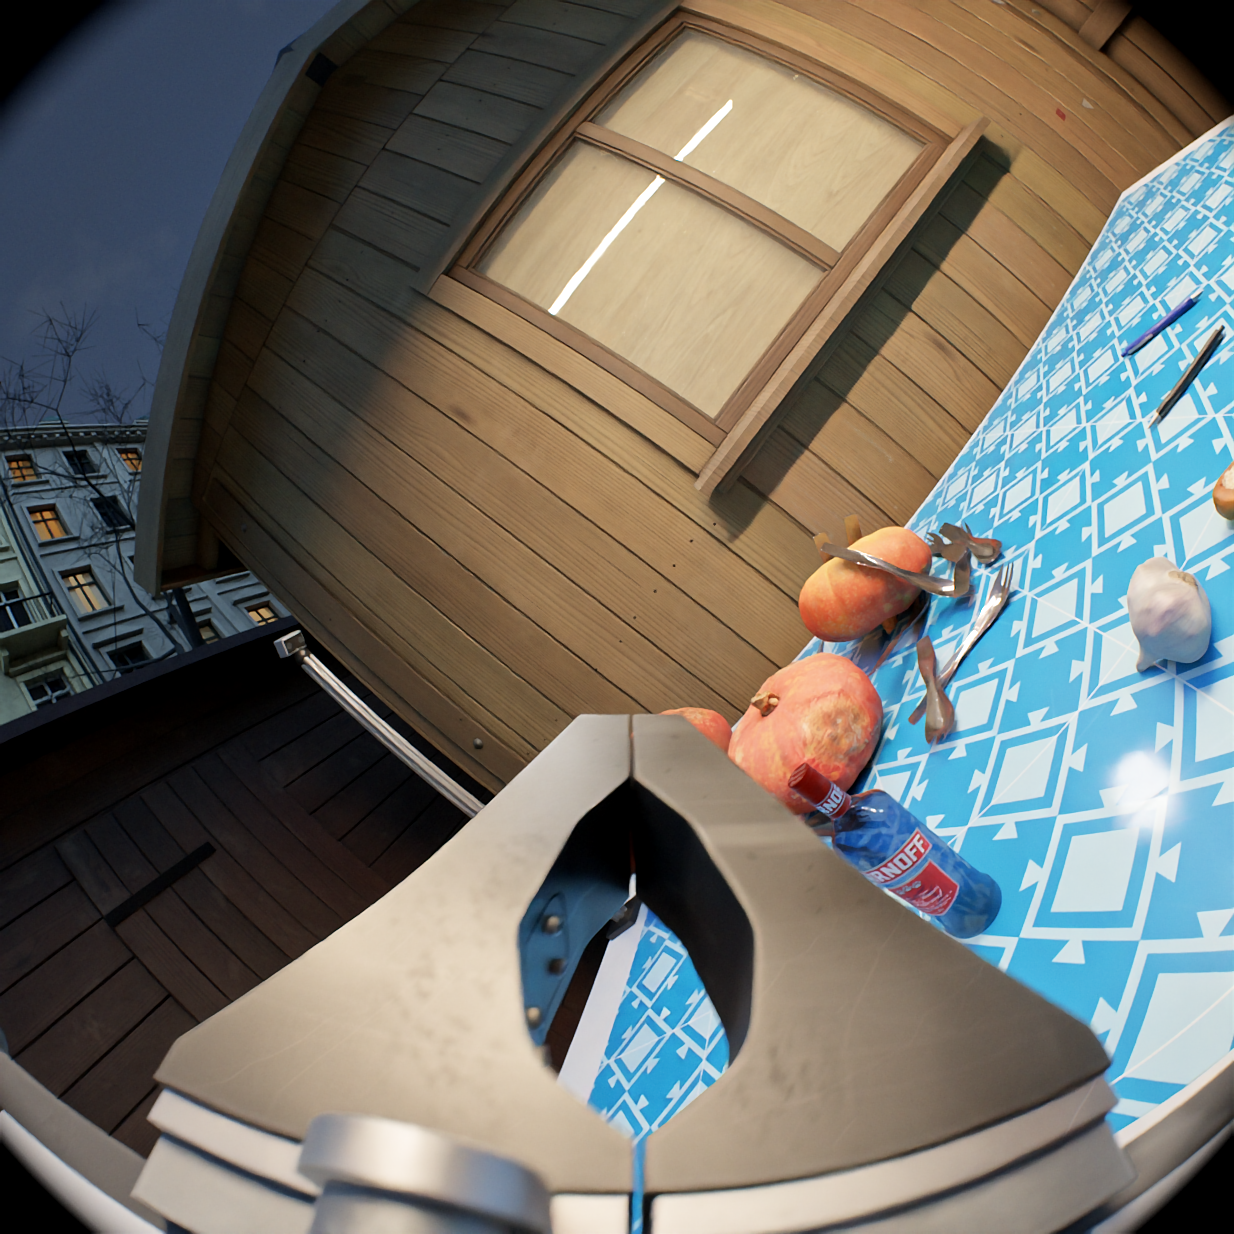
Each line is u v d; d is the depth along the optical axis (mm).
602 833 75
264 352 1137
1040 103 591
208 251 924
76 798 1049
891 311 841
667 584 1057
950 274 789
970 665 424
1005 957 200
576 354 976
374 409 1106
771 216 847
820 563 983
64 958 706
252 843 1411
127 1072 617
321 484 1176
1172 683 196
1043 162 647
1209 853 123
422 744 2369
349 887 1534
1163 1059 83
